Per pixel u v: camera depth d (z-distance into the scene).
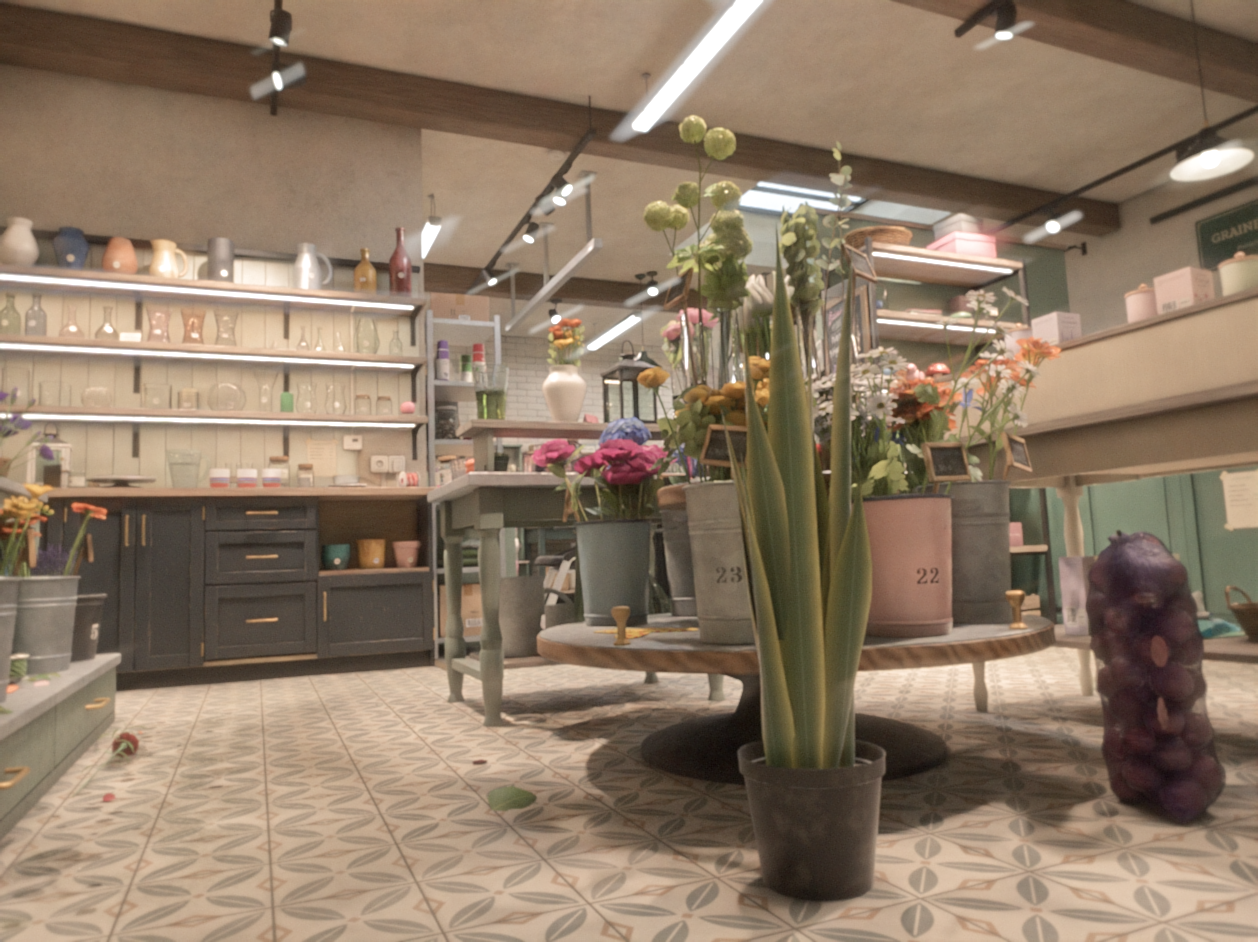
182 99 4.232
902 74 4.612
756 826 1.221
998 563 1.883
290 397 4.049
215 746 2.364
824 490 1.328
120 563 3.602
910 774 1.784
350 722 2.663
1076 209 6.292
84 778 2.036
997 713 2.408
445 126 4.585
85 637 2.640
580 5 3.938
